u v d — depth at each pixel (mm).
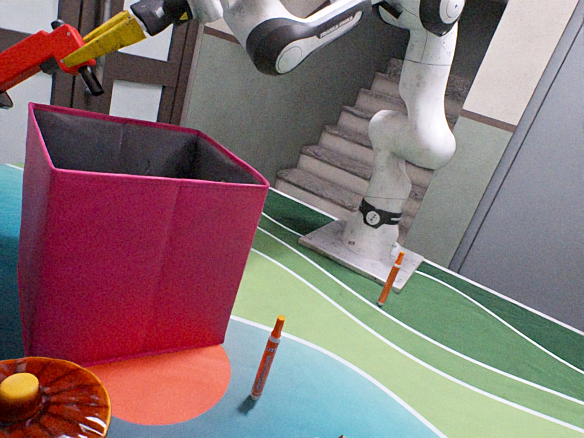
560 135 1638
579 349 1055
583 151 1615
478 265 1865
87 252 484
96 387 342
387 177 1095
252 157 2590
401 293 1046
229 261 612
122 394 537
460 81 3841
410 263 1207
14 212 860
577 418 783
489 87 1680
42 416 298
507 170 1734
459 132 1761
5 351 545
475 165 1756
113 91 1602
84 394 328
